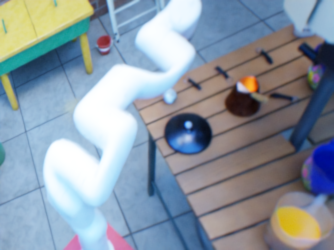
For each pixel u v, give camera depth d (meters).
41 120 2.435
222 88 1.204
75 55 2.649
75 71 2.556
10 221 2.095
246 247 0.924
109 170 0.655
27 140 2.389
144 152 1.972
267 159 1.020
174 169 1.120
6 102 2.686
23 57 2.214
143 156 1.962
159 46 0.745
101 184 0.663
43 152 2.273
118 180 1.947
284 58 1.169
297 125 0.980
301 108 1.058
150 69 2.278
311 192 0.930
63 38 2.170
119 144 0.638
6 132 2.512
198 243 1.610
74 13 2.089
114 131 0.636
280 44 1.203
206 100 1.205
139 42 0.779
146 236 1.722
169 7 0.738
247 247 0.923
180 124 1.163
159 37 0.743
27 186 2.182
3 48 2.199
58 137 2.289
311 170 0.880
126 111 2.176
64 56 2.694
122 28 2.595
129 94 0.702
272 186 0.977
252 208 0.967
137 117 2.118
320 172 0.852
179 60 0.721
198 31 2.280
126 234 1.770
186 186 1.075
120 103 0.694
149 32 0.755
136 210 1.814
